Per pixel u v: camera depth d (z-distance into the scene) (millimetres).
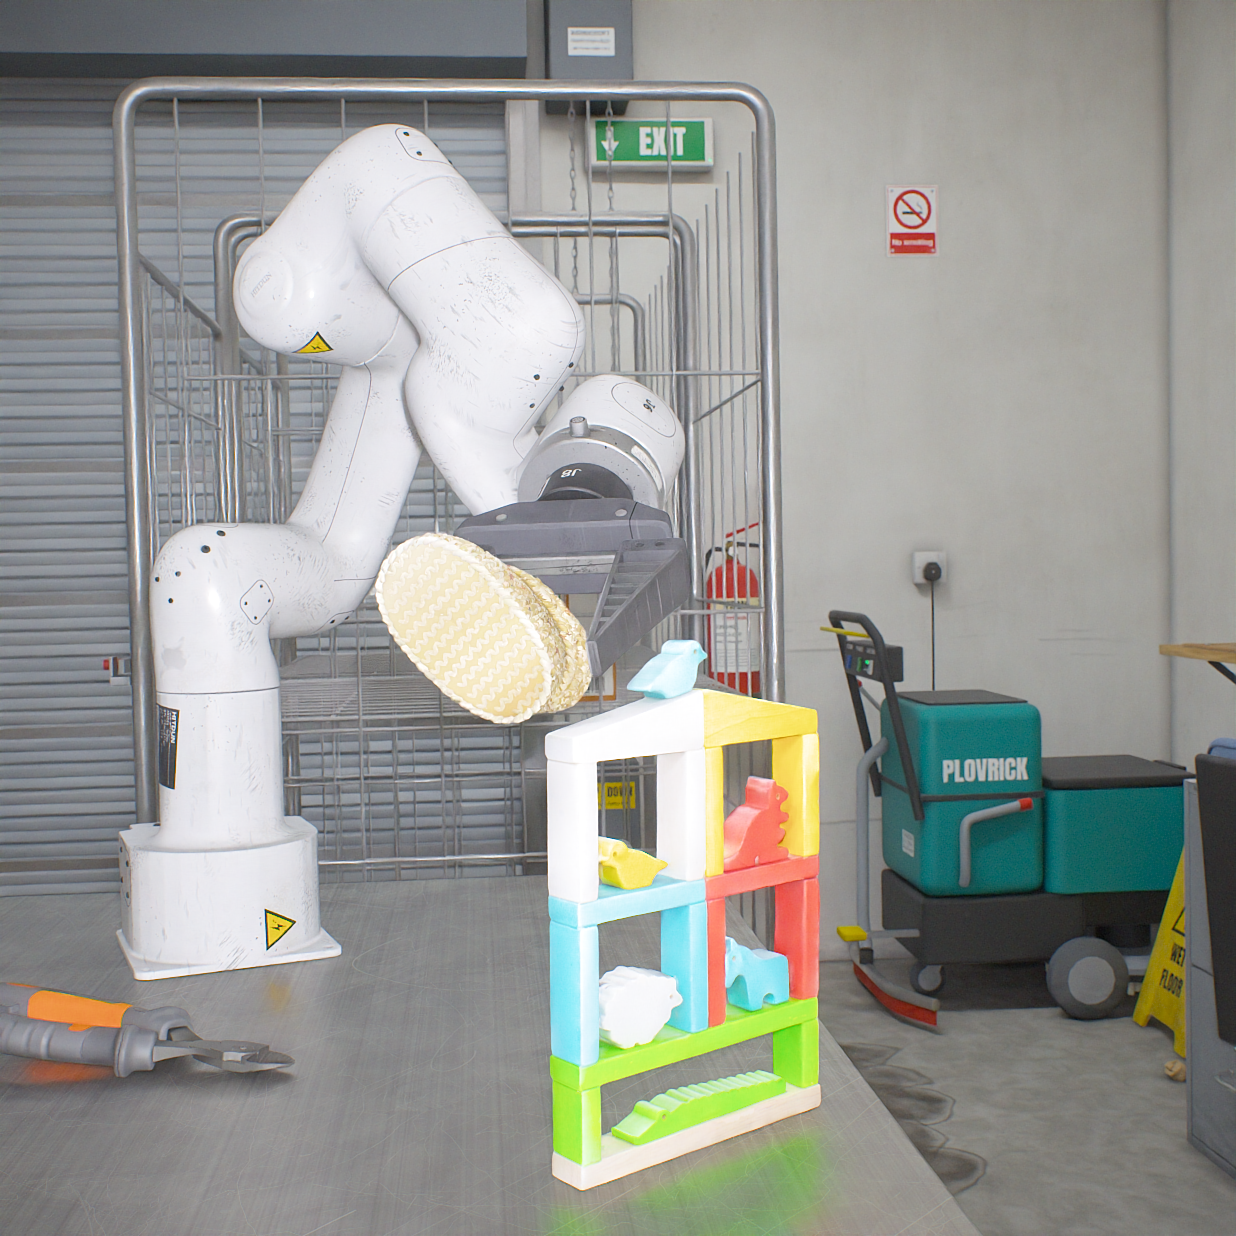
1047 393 4323
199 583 961
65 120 4034
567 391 4199
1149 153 4325
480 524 757
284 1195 608
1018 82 4284
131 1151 658
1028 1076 3330
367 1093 724
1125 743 4379
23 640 4035
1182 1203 2667
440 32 3839
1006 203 4293
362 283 934
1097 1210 2646
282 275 913
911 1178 611
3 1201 608
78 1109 711
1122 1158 2870
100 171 4046
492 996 882
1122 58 4308
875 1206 586
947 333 4290
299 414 4102
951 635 4322
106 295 4050
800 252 4244
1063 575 4345
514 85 1848
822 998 3952
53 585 4046
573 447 787
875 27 4241
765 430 1894
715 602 2366
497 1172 626
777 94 4223
